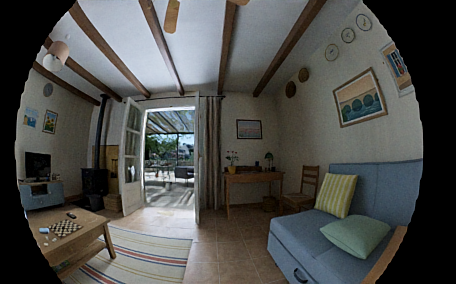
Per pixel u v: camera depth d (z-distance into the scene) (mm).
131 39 1045
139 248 981
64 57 505
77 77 1263
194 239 1321
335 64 948
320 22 728
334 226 498
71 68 905
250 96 2646
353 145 892
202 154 2463
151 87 2275
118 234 1119
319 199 982
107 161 2315
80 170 2019
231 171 2067
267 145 2568
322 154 1378
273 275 695
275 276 678
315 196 1355
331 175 959
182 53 1489
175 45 1323
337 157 1121
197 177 1763
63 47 397
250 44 1339
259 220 1790
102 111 2156
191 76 2067
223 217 1980
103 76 1558
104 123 2395
